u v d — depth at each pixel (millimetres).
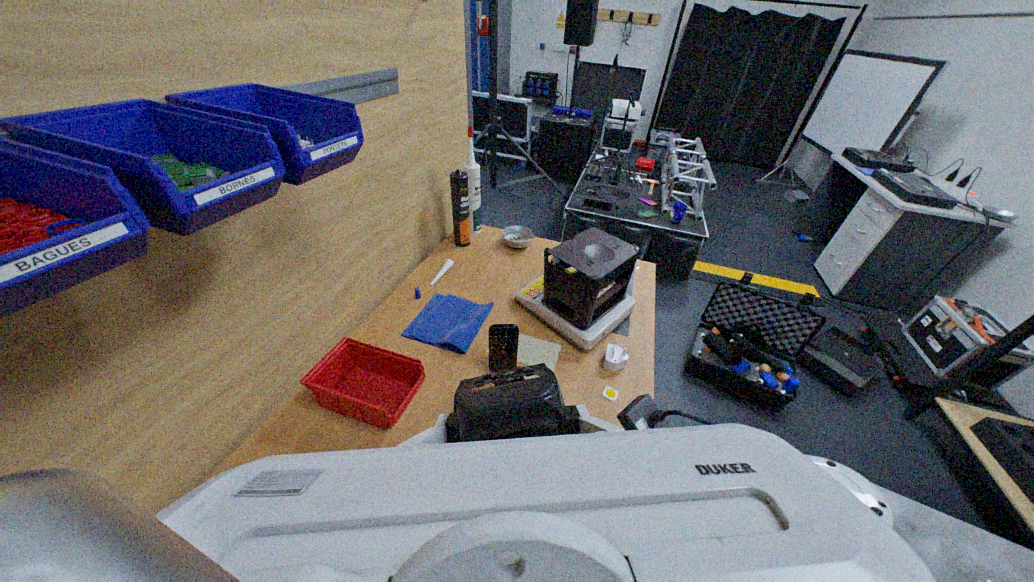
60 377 350
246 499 101
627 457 114
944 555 571
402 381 653
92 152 267
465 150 1101
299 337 633
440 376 671
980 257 2201
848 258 2440
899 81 2763
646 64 4719
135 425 421
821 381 1898
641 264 1039
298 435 561
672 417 1651
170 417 456
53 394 348
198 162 380
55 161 247
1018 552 583
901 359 1907
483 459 116
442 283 894
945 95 2738
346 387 633
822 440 1618
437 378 667
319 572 64
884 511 319
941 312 1876
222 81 425
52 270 222
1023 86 2191
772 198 3977
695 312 2274
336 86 576
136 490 438
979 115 2428
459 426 149
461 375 677
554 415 152
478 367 695
